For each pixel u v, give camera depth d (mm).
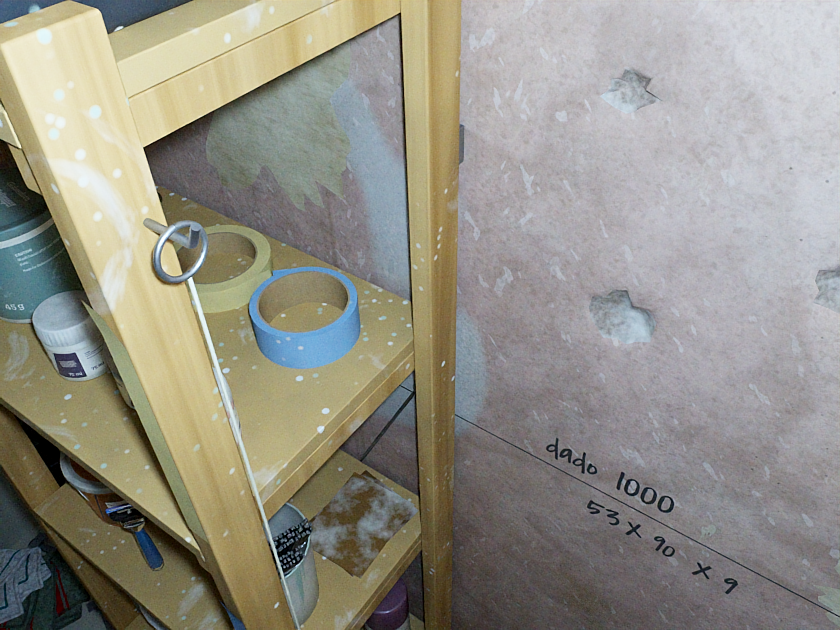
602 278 531
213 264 714
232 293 654
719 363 512
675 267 488
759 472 549
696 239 466
